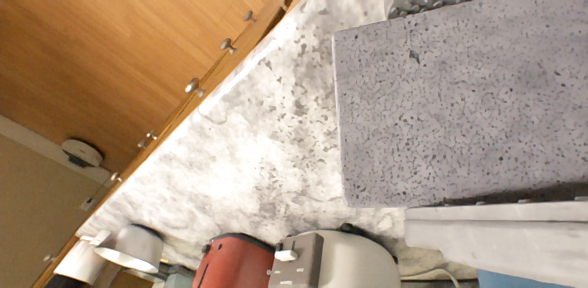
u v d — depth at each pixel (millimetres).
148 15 1261
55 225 2245
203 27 1246
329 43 223
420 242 69
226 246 576
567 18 79
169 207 579
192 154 399
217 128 340
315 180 380
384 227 441
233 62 412
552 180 70
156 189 522
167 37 1330
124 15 1289
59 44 1522
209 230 635
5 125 2262
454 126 82
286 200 443
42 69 1717
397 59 94
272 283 438
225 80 291
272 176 397
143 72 1545
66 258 890
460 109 83
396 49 95
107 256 736
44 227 2194
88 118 2029
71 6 1315
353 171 89
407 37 94
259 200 464
